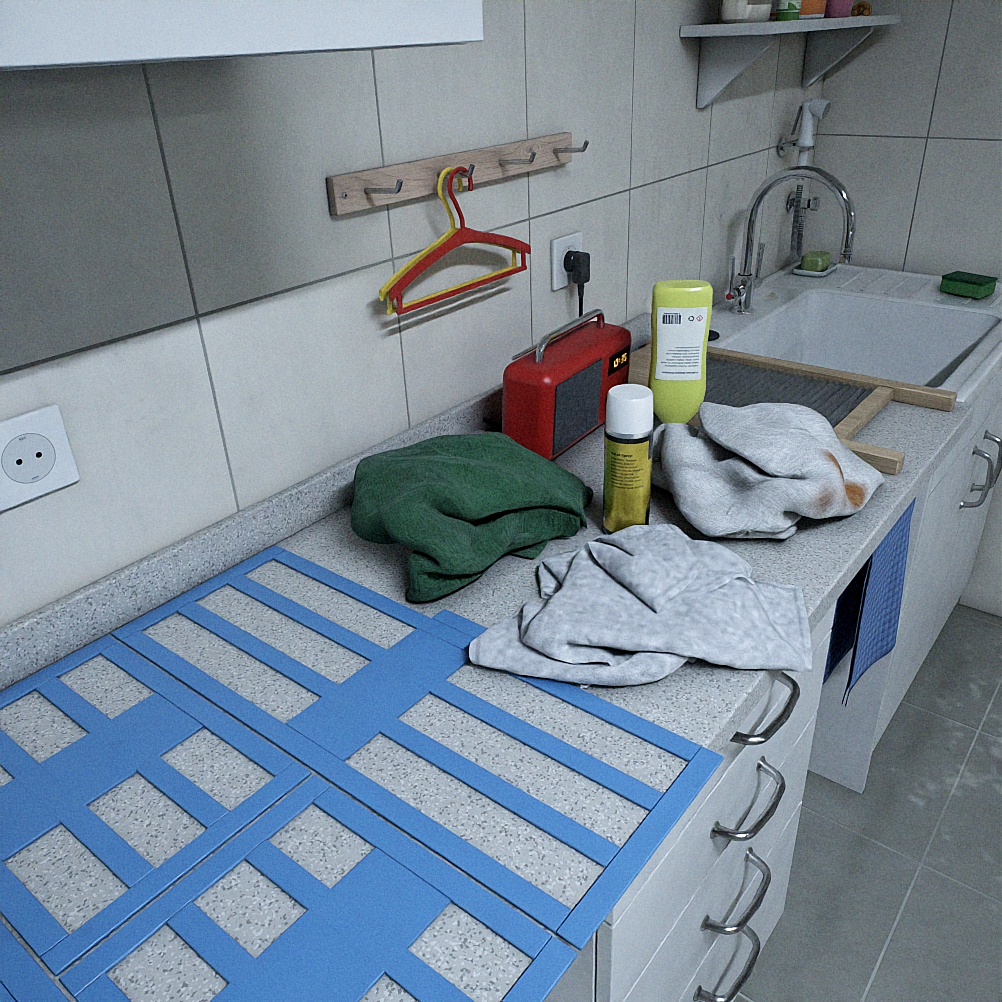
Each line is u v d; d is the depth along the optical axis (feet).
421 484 3.280
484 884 2.159
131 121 2.776
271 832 2.320
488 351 4.529
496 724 2.645
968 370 5.167
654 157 5.297
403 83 3.604
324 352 3.658
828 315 6.851
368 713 2.709
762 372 5.106
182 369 3.154
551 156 4.420
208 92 2.951
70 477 2.902
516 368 3.970
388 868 2.207
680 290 3.956
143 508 3.182
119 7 1.596
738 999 4.875
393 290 3.616
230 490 3.467
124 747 2.619
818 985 4.931
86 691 2.872
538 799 2.400
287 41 1.882
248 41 1.811
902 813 5.958
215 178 3.055
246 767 2.546
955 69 6.414
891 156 6.898
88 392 2.902
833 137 7.106
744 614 2.944
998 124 6.384
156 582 3.242
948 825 5.859
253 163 3.156
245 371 3.371
